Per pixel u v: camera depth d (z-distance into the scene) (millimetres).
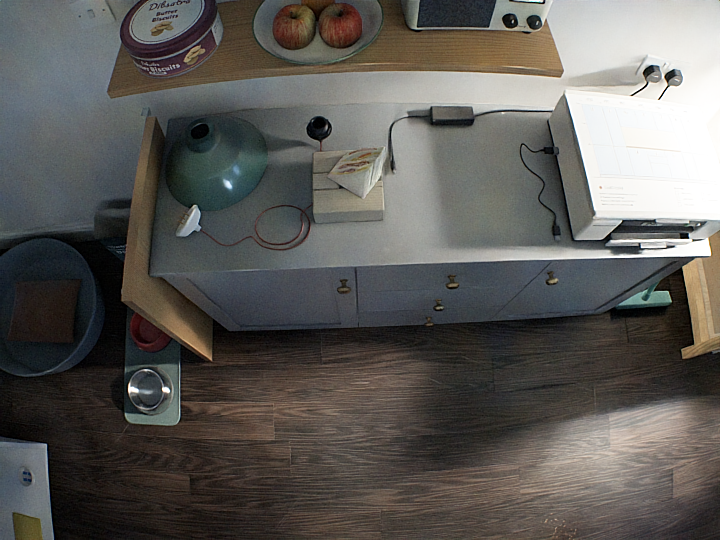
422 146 1201
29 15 780
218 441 1767
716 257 1805
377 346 1873
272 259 1119
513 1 758
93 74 1023
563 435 1782
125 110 1188
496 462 1757
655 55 1022
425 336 1885
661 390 1825
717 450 1745
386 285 1317
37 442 1731
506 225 1147
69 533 1629
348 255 1123
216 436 1772
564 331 1893
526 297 1513
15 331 1759
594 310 1786
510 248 1132
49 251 1873
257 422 1790
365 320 1713
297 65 827
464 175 1181
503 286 1379
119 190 1615
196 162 1075
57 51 914
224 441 1768
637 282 1443
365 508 1709
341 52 817
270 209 1152
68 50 921
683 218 1005
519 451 1768
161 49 748
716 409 1796
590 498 1710
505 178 1181
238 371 1841
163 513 1681
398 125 1217
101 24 862
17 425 1745
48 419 1761
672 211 1004
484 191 1170
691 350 1790
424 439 1781
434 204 1159
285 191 1164
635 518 1679
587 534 1669
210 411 1797
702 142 1062
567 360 1862
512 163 1193
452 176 1180
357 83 1186
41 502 1571
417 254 1126
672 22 898
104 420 1772
